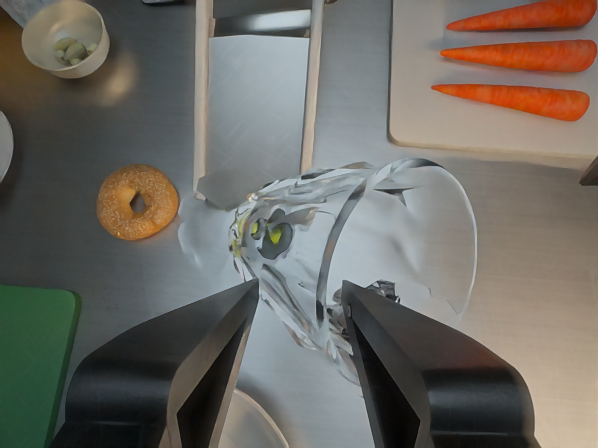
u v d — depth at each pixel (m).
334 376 0.374
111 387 0.067
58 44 0.454
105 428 0.066
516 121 0.422
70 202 0.423
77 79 0.462
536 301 0.387
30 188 0.428
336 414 0.365
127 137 0.441
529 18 0.432
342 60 0.461
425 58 0.444
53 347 0.373
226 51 0.369
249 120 0.380
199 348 0.081
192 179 0.427
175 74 0.461
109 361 0.071
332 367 0.376
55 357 0.371
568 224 0.406
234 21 0.362
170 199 0.400
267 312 0.390
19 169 0.434
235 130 0.382
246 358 0.379
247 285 0.130
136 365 0.070
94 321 0.391
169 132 0.442
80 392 0.067
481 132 0.420
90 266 0.405
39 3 0.465
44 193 0.427
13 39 0.478
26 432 0.355
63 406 0.372
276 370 0.376
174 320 0.093
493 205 0.413
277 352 0.380
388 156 0.429
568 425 0.359
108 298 0.397
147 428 0.066
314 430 0.362
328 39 0.469
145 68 0.464
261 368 0.377
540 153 0.419
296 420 0.365
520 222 0.408
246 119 0.380
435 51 0.446
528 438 0.066
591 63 0.411
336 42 0.467
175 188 0.425
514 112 0.425
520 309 0.386
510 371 0.070
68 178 0.430
